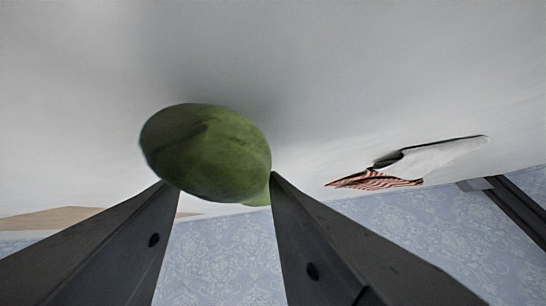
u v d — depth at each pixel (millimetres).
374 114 91
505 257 349
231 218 523
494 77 75
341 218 54
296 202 63
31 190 135
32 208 186
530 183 357
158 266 65
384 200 457
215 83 60
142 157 105
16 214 202
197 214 418
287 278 69
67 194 155
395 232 413
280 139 105
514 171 377
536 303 308
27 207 180
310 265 50
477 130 130
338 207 473
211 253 479
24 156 88
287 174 181
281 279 411
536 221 342
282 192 75
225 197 64
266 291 404
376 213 444
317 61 56
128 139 85
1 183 116
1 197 142
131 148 94
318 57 55
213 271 453
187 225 543
